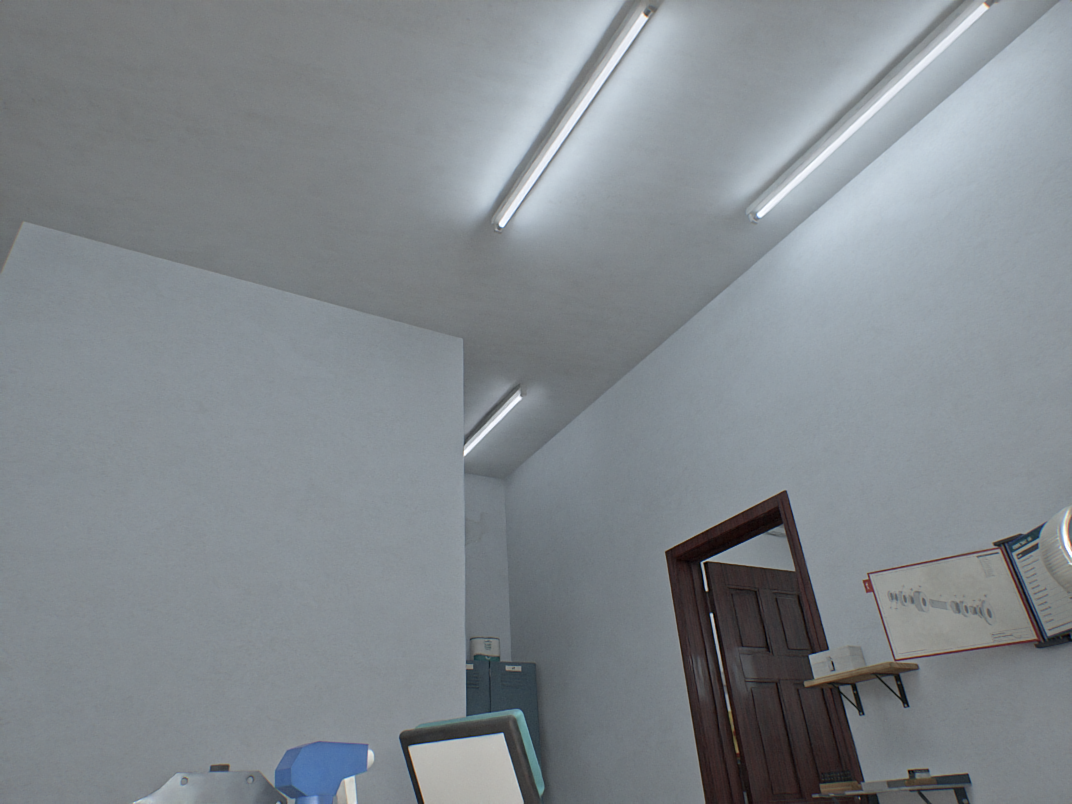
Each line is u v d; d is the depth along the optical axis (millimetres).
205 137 2948
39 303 3133
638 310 4137
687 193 3381
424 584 3392
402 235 3498
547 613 4975
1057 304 2461
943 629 2425
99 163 3027
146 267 3467
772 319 3643
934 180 2985
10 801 2329
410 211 3366
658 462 4225
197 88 2757
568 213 3442
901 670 2613
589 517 4758
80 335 3153
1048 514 2350
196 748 2640
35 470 2815
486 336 4261
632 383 4640
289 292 3808
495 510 5849
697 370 4085
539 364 4558
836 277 3334
